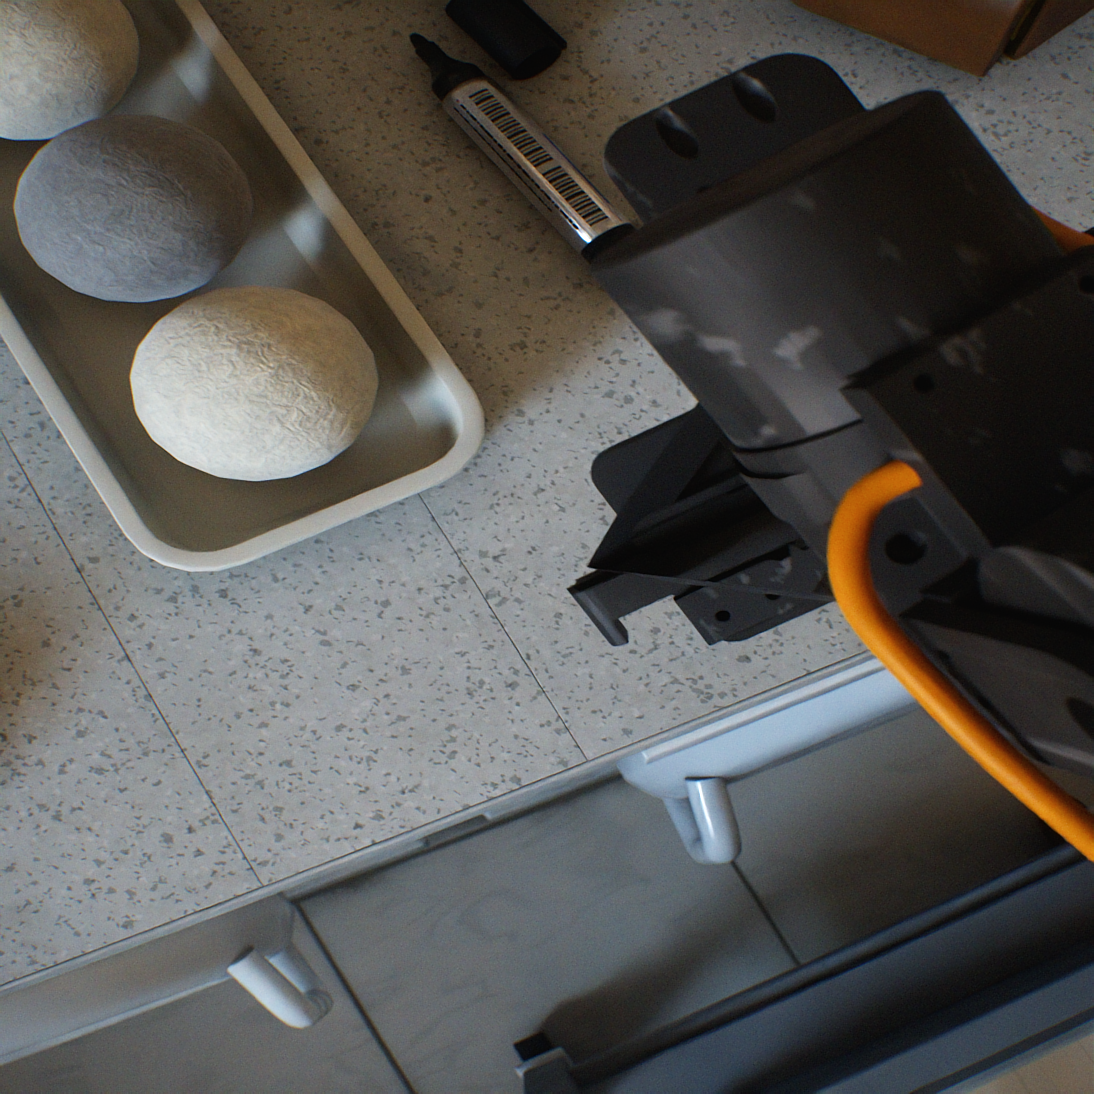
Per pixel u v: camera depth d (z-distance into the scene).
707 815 0.930
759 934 1.410
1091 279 0.265
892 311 0.266
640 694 0.554
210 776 0.545
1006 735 0.273
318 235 0.582
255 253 0.586
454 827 1.427
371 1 0.615
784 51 0.613
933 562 0.293
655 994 1.397
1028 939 1.200
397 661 0.555
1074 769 0.258
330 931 1.404
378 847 0.541
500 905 1.412
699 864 1.424
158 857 0.538
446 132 0.602
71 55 0.541
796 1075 1.166
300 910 1.409
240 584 0.560
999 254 0.270
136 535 0.533
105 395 0.572
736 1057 1.176
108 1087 1.368
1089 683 0.226
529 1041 1.339
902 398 0.259
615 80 0.608
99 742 0.547
